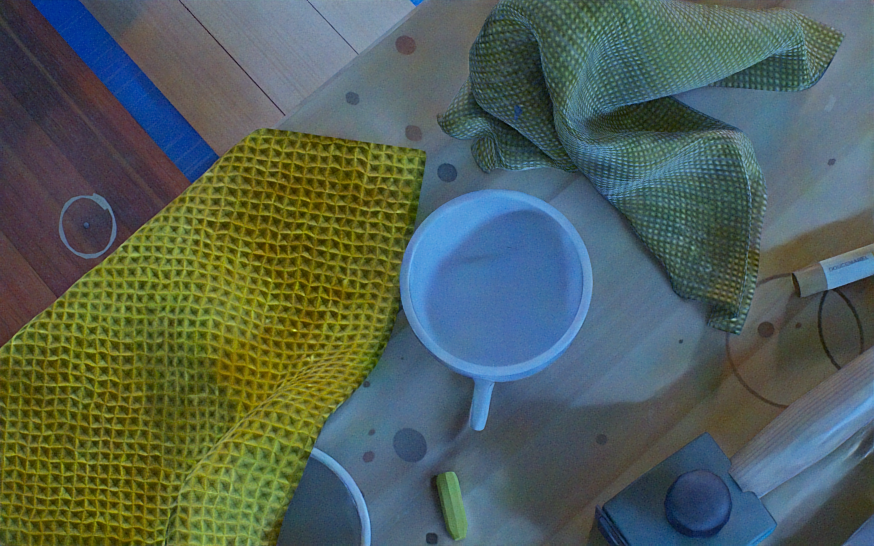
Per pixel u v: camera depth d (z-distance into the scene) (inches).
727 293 44.39
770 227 45.26
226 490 41.61
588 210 45.55
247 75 80.99
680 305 44.84
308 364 44.14
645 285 45.00
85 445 44.38
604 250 45.27
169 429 44.40
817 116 45.96
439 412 44.38
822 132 45.85
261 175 45.91
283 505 42.10
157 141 80.35
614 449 43.98
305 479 42.95
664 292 44.94
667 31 42.98
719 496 41.28
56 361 44.88
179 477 44.05
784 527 43.34
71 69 81.40
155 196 79.71
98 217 79.56
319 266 45.31
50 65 81.50
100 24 81.90
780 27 45.07
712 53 43.95
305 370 43.92
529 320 44.40
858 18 46.61
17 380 44.81
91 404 44.63
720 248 44.85
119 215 79.55
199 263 45.03
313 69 80.95
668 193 45.22
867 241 45.07
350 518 42.54
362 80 46.66
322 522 43.17
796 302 44.74
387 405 44.47
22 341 44.99
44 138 80.61
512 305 44.59
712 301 44.38
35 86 81.26
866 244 45.06
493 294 44.67
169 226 45.51
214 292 44.71
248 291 45.04
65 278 78.90
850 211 45.29
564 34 42.12
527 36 42.92
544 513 43.65
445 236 43.99
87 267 78.99
